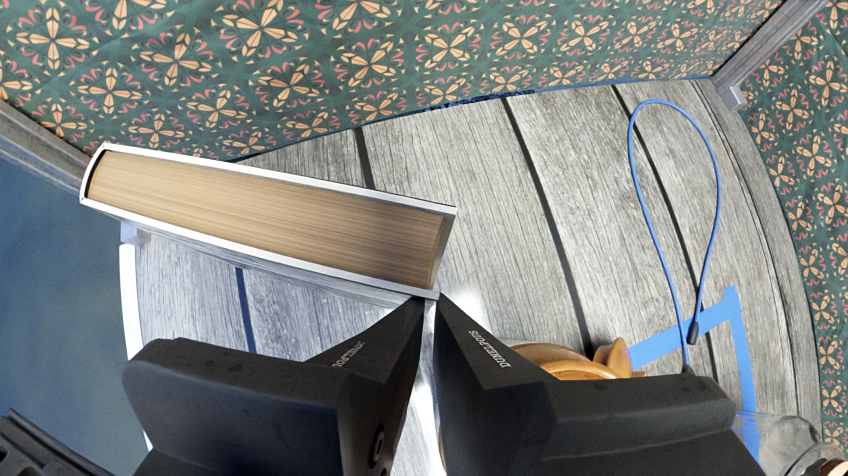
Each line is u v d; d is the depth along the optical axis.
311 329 0.306
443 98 0.354
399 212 0.105
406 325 0.079
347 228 0.104
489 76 0.337
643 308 0.313
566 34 0.286
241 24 0.192
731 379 0.291
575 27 0.277
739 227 0.336
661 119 0.370
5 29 0.094
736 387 0.288
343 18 0.218
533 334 0.307
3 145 0.135
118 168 0.109
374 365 0.059
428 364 0.300
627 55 0.333
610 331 0.308
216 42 0.197
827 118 0.235
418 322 0.085
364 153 0.349
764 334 0.303
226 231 0.103
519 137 0.356
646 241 0.330
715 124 0.373
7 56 0.109
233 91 0.250
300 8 0.197
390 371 0.057
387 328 0.076
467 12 0.244
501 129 0.358
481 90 0.359
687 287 0.318
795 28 0.228
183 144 0.295
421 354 0.303
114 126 0.228
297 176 0.105
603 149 0.356
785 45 0.261
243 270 0.318
